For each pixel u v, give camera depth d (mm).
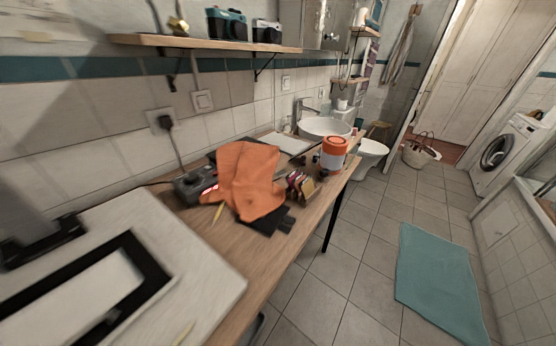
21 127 384
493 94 2704
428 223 1629
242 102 862
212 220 507
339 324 986
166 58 550
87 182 504
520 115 1839
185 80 618
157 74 546
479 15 2453
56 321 281
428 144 3153
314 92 1432
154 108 572
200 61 635
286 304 1051
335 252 1343
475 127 2977
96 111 468
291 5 801
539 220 1040
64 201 480
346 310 1042
